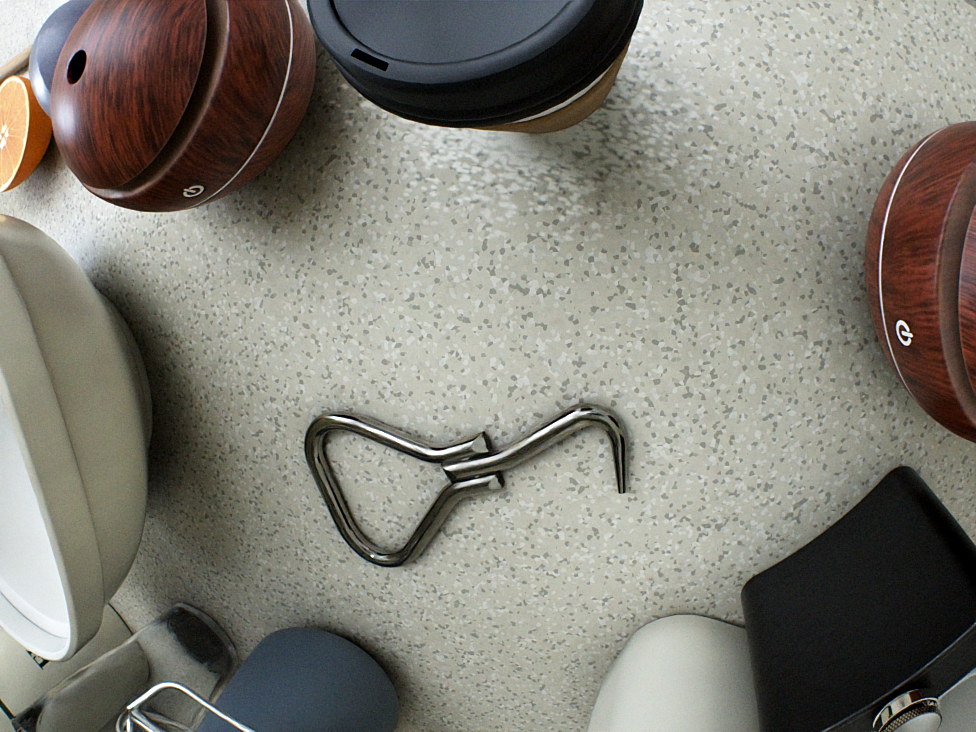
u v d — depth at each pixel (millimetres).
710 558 215
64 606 223
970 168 92
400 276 213
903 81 143
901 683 109
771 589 196
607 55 89
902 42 137
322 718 212
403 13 85
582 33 80
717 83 165
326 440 242
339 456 242
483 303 208
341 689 230
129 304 251
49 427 148
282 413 244
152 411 266
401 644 268
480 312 209
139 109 124
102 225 243
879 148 155
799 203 170
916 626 120
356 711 227
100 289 255
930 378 116
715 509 209
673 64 167
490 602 246
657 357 198
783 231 174
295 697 215
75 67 136
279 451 250
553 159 187
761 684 158
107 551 183
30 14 220
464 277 207
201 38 123
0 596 219
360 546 245
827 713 124
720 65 163
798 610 174
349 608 269
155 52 118
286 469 252
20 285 153
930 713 94
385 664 276
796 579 189
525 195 193
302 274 222
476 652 258
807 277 177
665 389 201
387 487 241
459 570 245
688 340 194
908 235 112
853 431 186
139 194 149
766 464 199
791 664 154
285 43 147
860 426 185
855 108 153
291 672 227
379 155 201
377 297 217
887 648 125
